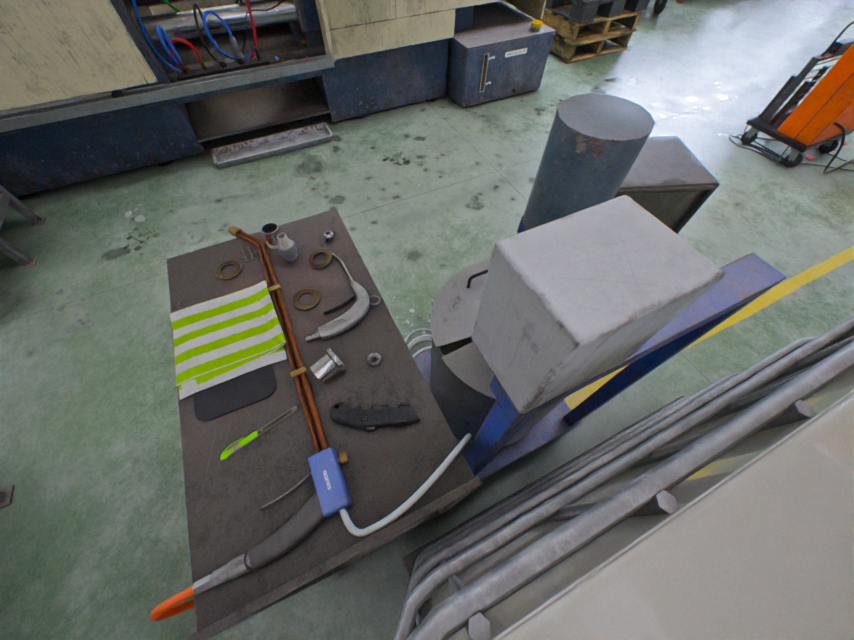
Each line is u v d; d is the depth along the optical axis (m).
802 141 2.163
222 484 0.516
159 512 1.189
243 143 2.418
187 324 0.671
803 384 0.299
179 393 0.595
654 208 1.244
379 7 2.135
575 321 0.251
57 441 1.324
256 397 0.588
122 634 1.014
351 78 2.435
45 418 1.374
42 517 1.182
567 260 0.284
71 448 1.309
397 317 1.638
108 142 2.116
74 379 1.467
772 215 2.035
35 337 1.585
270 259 0.761
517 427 0.469
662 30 3.706
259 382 0.603
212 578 0.437
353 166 2.328
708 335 1.577
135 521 1.175
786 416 0.293
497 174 2.271
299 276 0.744
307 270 0.753
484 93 2.719
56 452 1.301
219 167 2.309
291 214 2.056
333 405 0.564
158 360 1.516
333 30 2.123
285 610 1.043
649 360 0.756
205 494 0.509
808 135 2.130
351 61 2.354
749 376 0.762
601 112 0.421
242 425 0.565
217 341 0.645
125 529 1.162
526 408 0.372
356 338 0.657
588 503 0.360
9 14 1.473
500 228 1.981
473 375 0.757
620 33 3.237
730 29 3.715
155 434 1.337
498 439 0.503
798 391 0.295
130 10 1.832
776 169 2.291
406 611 0.378
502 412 0.442
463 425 1.009
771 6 4.131
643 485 0.255
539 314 0.274
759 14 3.976
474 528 0.782
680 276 0.274
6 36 1.514
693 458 0.265
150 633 1.015
